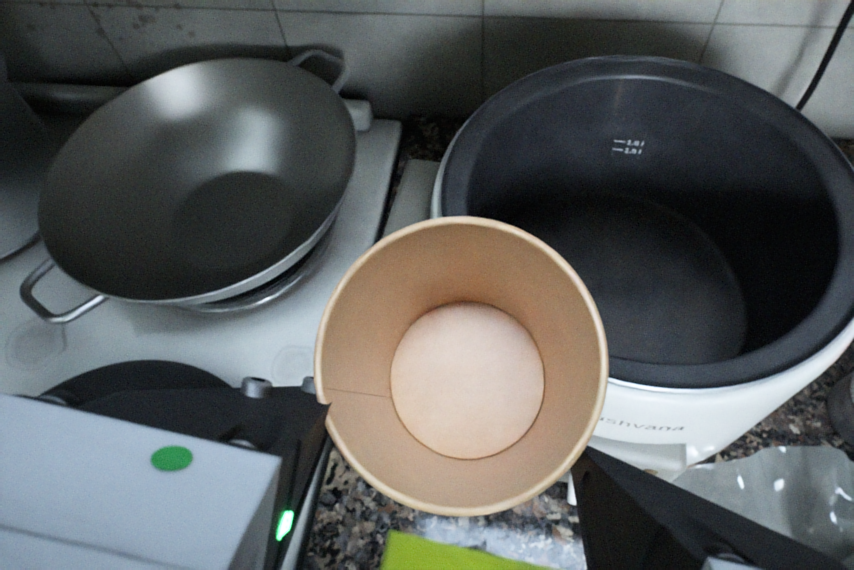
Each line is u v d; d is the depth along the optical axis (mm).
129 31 608
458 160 367
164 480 69
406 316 173
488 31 543
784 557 90
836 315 293
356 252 542
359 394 146
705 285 439
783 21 491
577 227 476
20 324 527
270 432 98
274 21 570
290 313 512
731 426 312
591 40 534
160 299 461
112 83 677
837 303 297
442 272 157
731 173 417
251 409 104
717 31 508
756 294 415
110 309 528
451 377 175
